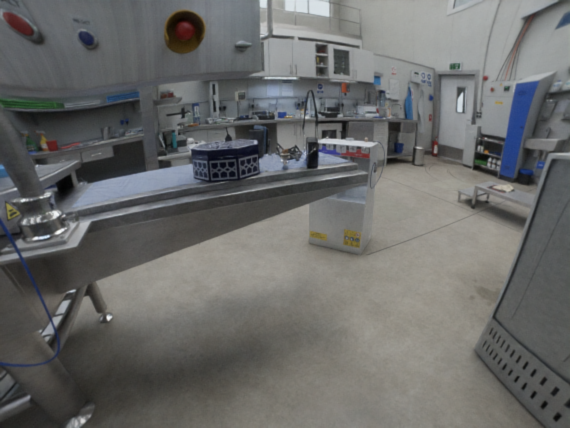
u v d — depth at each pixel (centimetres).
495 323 98.7
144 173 113.8
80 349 114.2
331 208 208.7
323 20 795.0
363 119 431.6
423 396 93.9
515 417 84.0
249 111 418.4
